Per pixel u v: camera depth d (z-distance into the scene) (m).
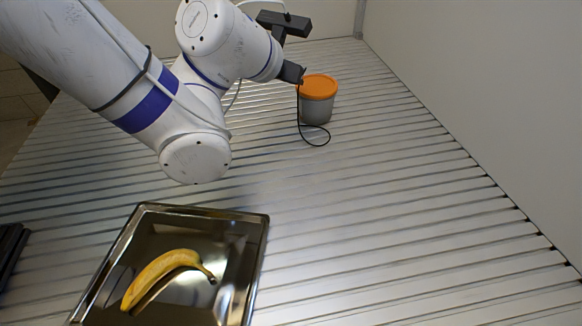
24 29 0.229
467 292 0.508
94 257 0.586
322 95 0.761
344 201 0.670
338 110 0.906
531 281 0.517
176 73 0.457
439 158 0.741
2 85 2.016
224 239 0.598
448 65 0.770
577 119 0.487
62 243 0.611
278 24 0.555
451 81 0.768
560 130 0.517
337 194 0.673
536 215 0.589
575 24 0.468
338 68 1.096
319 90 0.786
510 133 0.618
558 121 0.517
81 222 0.649
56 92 2.192
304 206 0.654
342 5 1.199
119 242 0.590
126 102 0.298
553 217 0.555
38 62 0.251
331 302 0.506
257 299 0.514
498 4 0.597
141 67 0.290
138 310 0.508
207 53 0.399
